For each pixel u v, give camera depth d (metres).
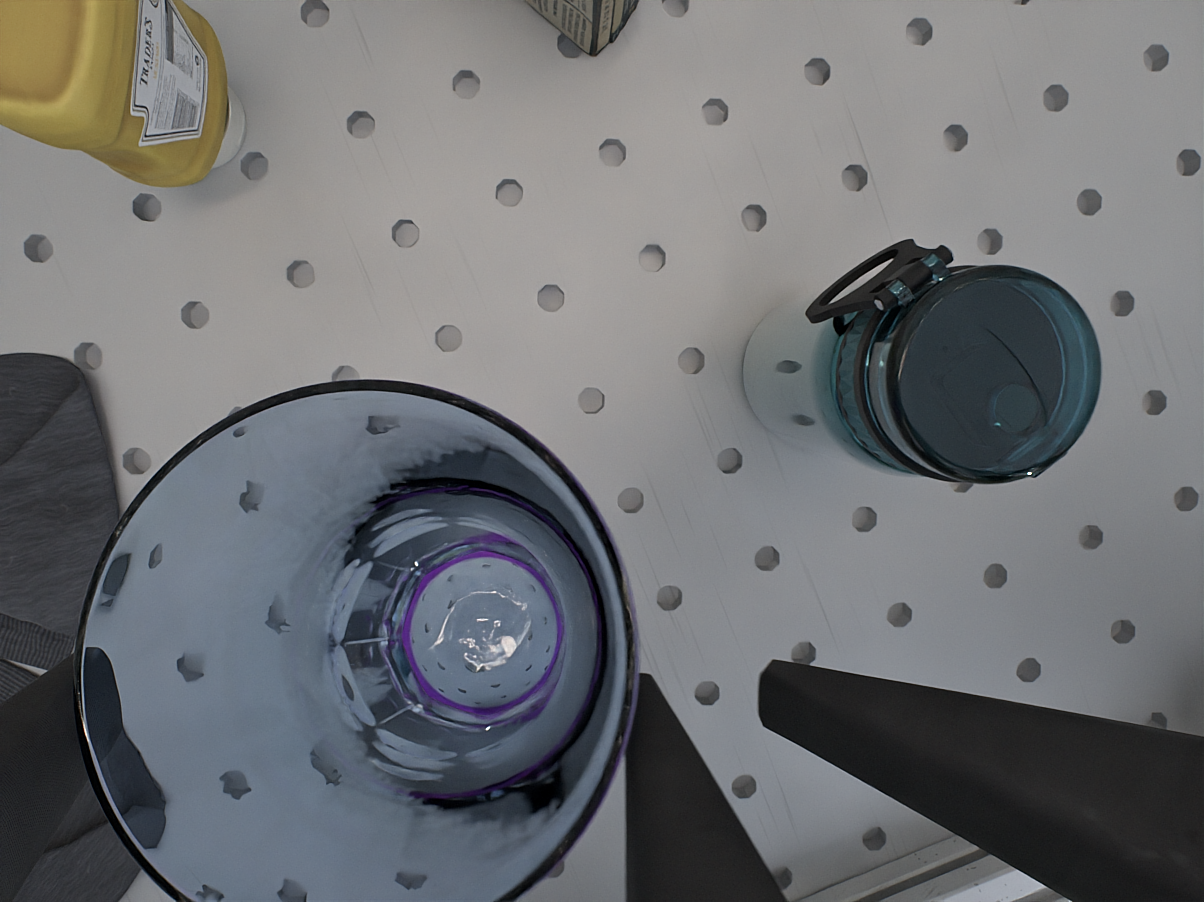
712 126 0.446
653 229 0.449
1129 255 0.465
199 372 0.442
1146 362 0.471
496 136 0.440
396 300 0.444
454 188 0.441
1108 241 0.464
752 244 0.453
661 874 0.127
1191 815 0.152
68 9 0.289
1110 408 0.472
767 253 0.454
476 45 0.436
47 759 0.147
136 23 0.315
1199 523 0.480
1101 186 0.461
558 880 0.476
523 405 0.453
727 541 0.465
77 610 0.435
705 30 0.442
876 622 0.474
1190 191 0.464
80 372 0.432
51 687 0.152
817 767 0.479
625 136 0.444
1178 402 0.474
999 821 0.164
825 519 0.468
